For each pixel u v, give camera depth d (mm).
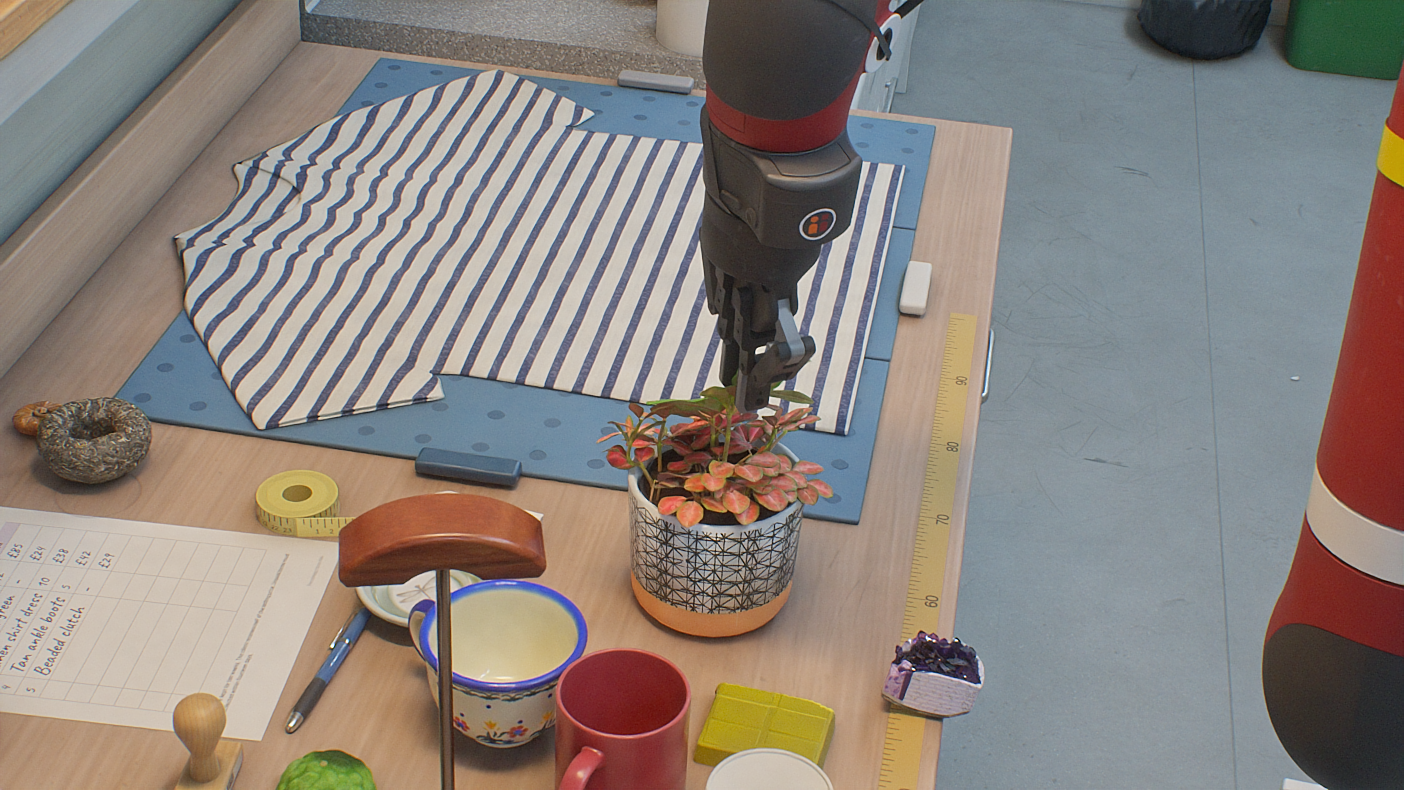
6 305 1627
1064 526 3060
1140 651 2823
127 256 1813
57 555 1452
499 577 1046
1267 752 2663
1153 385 3408
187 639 1383
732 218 1201
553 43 2232
